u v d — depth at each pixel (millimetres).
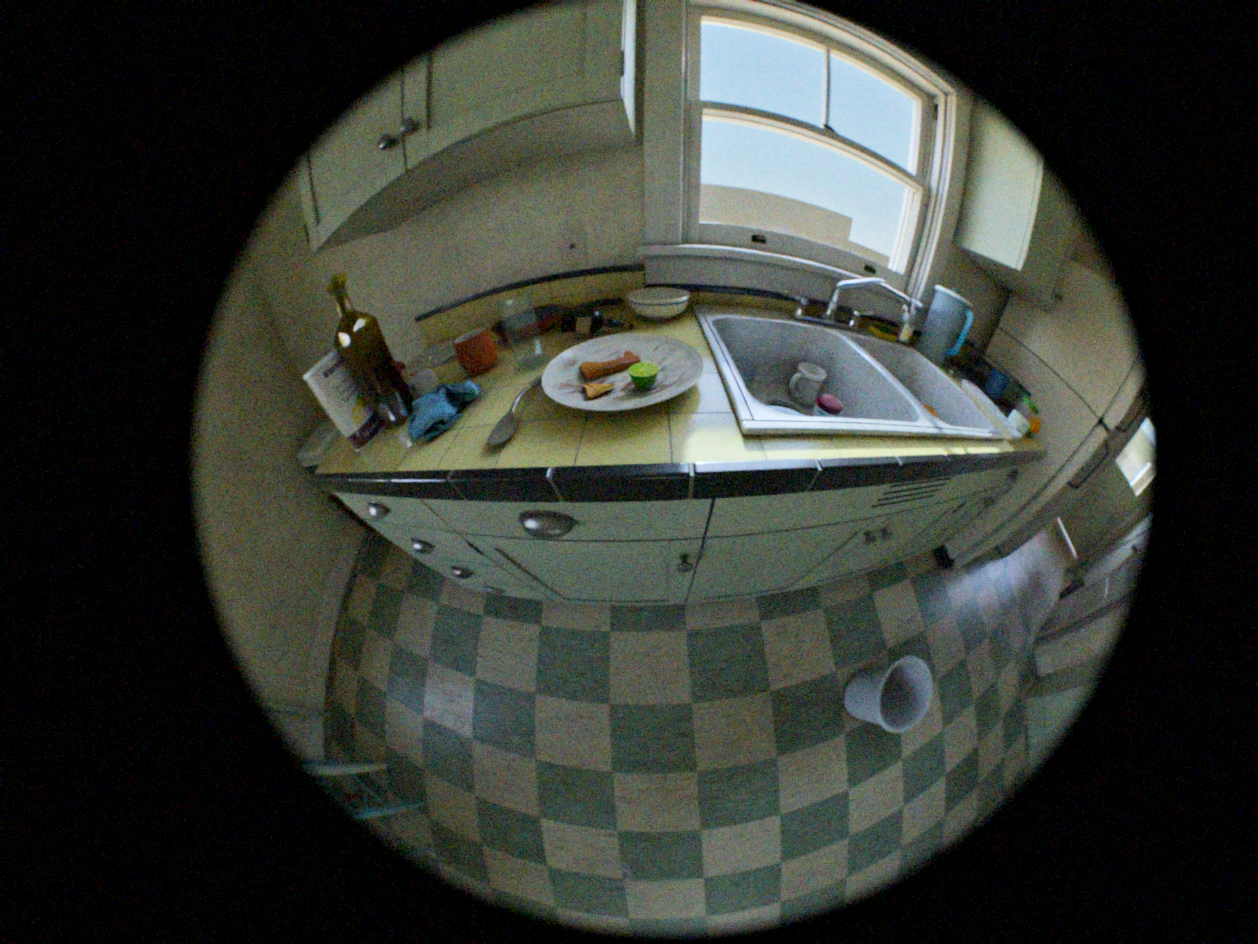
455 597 904
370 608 717
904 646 735
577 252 553
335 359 193
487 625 848
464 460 285
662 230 520
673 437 312
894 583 961
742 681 762
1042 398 349
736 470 274
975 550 733
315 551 558
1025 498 465
